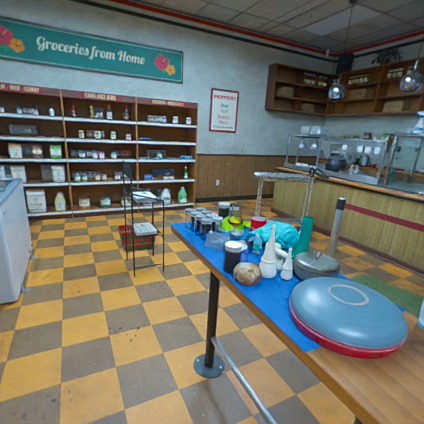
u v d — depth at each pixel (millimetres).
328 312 682
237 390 1586
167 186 5393
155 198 2606
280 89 5718
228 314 2268
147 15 4387
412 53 4872
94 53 4217
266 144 6133
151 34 4492
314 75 5908
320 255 983
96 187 4816
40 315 2113
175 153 5266
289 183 4932
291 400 1541
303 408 1498
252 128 5855
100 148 4658
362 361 635
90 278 2681
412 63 4834
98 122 4527
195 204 5662
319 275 923
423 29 4700
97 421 1371
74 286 2529
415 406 532
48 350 1788
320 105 6470
